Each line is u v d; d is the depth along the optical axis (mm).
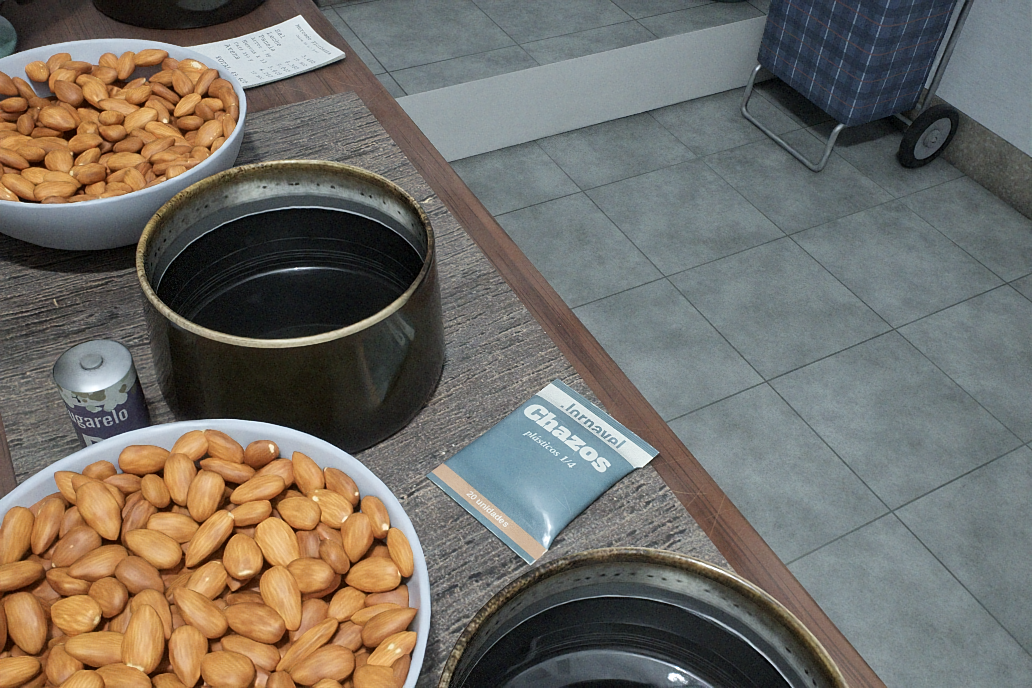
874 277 1873
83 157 555
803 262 1892
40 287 551
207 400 448
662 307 1775
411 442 487
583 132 2175
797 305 1801
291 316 536
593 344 548
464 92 1962
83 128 573
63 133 579
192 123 575
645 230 1935
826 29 1983
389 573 370
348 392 447
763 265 1879
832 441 1570
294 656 351
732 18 2215
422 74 1957
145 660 339
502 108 2037
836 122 2269
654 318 1753
